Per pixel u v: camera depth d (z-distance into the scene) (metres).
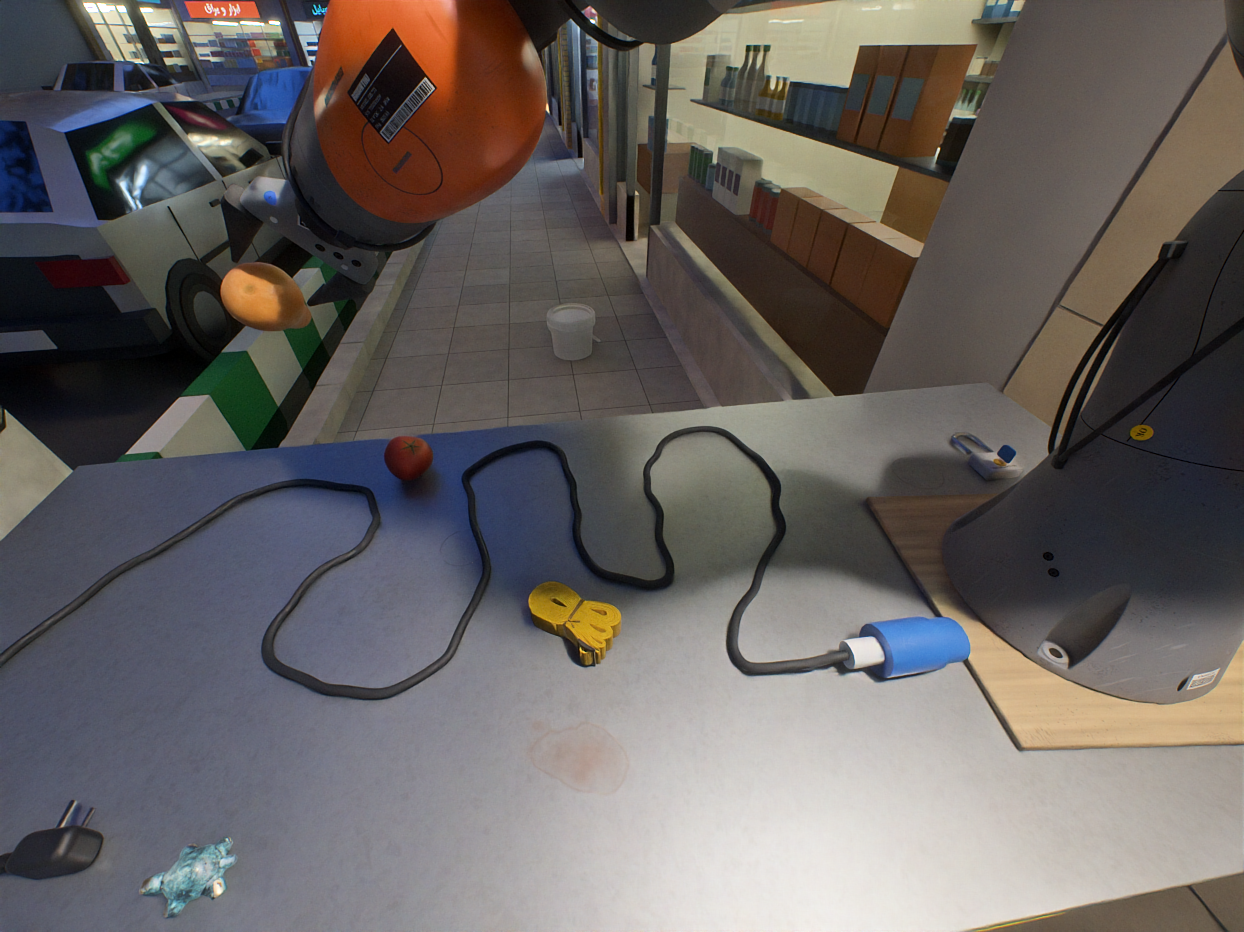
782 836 0.374
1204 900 0.690
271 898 0.350
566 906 0.345
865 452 0.723
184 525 0.624
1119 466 0.397
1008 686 0.451
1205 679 0.426
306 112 0.312
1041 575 0.454
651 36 0.241
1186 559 0.378
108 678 0.473
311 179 0.336
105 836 0.378
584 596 0.538
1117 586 0.413
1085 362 0.433
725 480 0.679
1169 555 0.383
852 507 0.638
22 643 0.494
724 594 0.539
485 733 0.432
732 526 0.615
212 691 0.462
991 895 0.348
